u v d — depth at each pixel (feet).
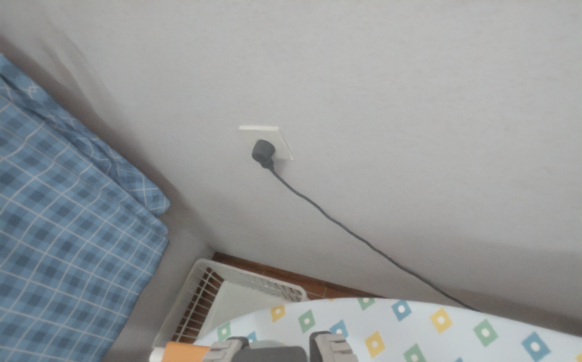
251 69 1.397
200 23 1.277
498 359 1.145
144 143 2.481
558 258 1.842
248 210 2.971
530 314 2.751
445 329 1.249
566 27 0.857
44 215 2.021
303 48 1.208
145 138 2.396
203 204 3.289
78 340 2.202
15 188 1.874
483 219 1.767
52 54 1.848
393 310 1.348
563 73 0.960
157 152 2.544
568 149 1.185
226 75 1.487
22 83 1.782
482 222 1.796
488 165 1.398
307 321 1.433
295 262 4.021
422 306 1.327
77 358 2.198
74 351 2.179
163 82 1.706
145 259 2.649
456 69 1.068
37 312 1.948
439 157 1.462
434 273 2.708
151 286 4.111
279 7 1.098
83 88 2.067
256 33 1.224
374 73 1.194
